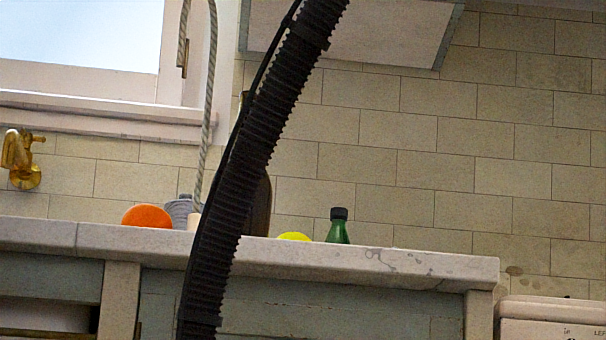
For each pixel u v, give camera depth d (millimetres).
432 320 2201
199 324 1176
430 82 2930
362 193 2850
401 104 2909
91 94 2903
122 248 2126
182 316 1166
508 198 2884
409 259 2175
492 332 2204
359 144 2876
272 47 1159
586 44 2994
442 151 2893
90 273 2151
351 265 2161
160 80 2929
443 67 2942
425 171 2878
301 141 2863
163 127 2823
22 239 2112
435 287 2219
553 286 2847
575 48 2988
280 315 2175
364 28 2773
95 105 2803
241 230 1186
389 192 2857
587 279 2859
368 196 2849
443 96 2925
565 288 2848
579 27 3002
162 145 2826
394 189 2860
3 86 2886
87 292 2143
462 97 2929
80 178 2788
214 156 2833
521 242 2863
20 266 2142
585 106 2957
